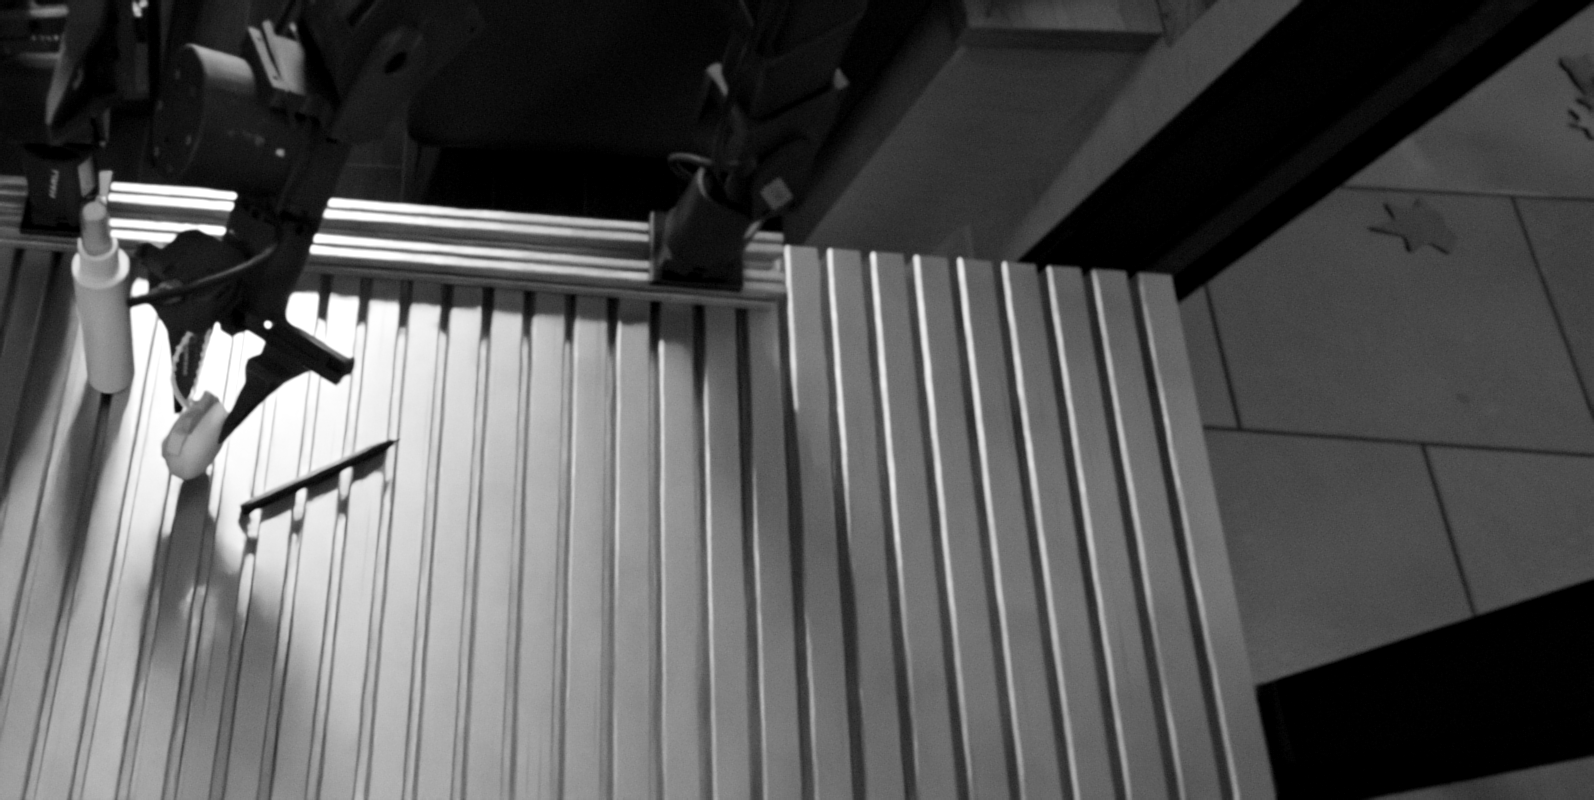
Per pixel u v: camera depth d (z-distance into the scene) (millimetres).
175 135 491
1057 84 1428
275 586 667
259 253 543
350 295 738
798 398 688
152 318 742
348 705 638
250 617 661
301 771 626
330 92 483
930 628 631
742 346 712
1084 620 626
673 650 636
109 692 650
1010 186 1584
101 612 669
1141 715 606
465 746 629
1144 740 601
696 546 671
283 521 682
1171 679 611
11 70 616
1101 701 619
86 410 720
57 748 640
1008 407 677
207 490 693
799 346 701
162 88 497
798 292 715
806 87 548
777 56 519
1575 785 851
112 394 724
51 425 718
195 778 628
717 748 615
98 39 448
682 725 621
